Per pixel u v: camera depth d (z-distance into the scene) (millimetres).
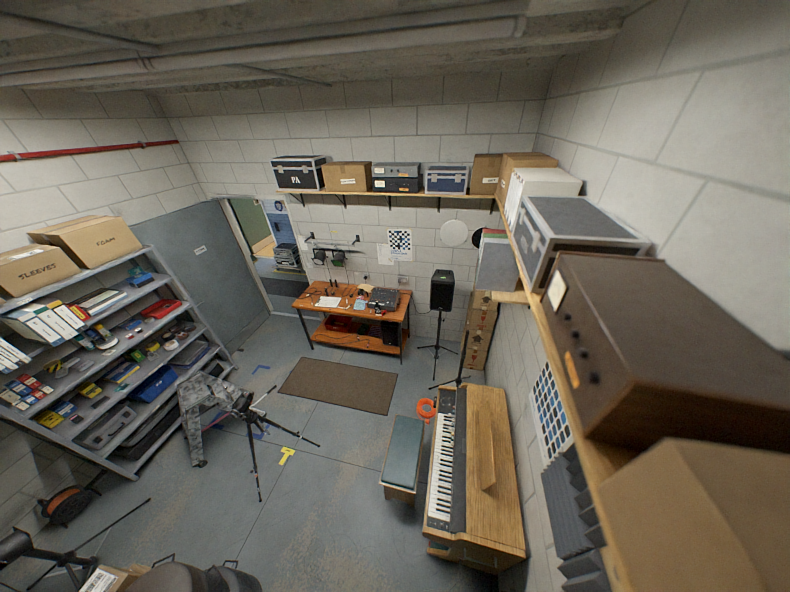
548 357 678
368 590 1803
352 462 2479
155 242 2581
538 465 1350
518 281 1781
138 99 2460
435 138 2261
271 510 2193
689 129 658
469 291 3167
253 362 3555
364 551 1966
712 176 586
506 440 1755
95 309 2044
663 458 312
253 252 6441
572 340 588
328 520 2126
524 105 1992
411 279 3260
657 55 802
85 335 2273
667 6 782
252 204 6245
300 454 2554
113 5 645
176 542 2044
